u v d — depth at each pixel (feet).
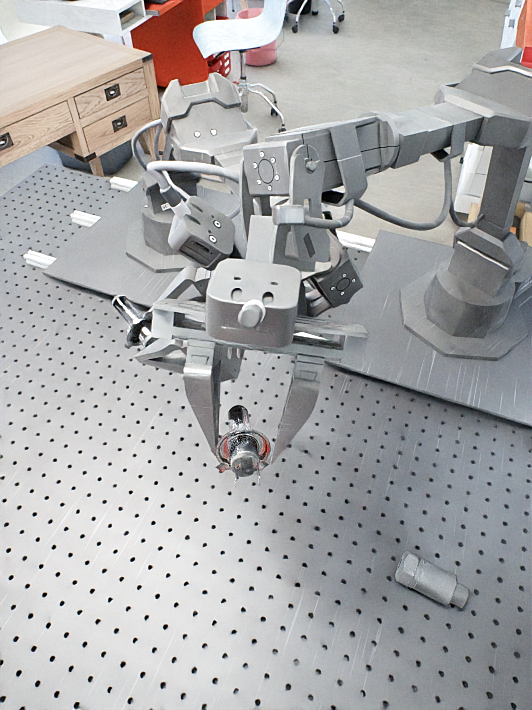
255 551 2.054
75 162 9.099
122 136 6.427
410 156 1.305
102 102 5.954
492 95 1.601
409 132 1.253
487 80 1.638
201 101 1.961
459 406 2.528
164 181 1.199
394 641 1.844
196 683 1.756
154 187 2.821
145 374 2.652
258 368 2.683
